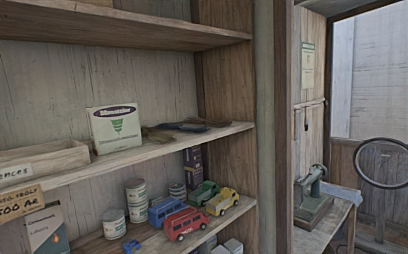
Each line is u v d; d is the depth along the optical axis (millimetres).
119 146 607
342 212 1502
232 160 1028
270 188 960
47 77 689
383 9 2872
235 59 921
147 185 965
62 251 671
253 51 872
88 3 487
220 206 856
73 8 438
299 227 1369
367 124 3205
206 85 1066
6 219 391
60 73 712
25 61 650
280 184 876
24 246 683
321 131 2407
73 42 703
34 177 441
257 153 977
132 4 856
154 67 943
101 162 520
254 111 910
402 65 2834
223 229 1156
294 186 1403
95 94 789
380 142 2148
